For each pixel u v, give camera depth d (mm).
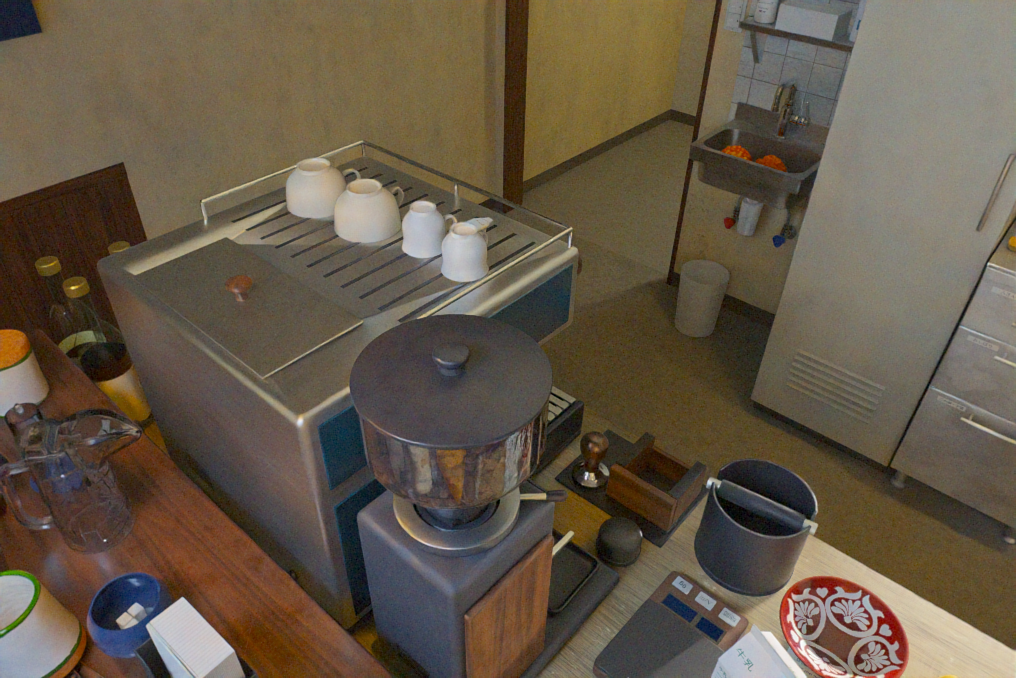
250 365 754
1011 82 1614
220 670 626
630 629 931
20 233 2081
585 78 3888
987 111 1671
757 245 2847
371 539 731
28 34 1847
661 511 1061
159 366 929
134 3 2057
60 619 718
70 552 852
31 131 1994
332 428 727
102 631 708
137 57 2127
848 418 2301
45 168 2062
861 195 1957
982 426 1931
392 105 2952
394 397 602
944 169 1790
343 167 1141
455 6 2983
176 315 825
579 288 3186
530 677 882
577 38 3689
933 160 1797
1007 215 1742
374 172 1129
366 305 847
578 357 2809
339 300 854
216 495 1043
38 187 2069
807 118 2412
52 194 2103
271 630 780
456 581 672
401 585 734
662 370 2756
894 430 2211
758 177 2340
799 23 2237
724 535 969
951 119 1729
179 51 2213
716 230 2940
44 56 1941
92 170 2165
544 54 3545
